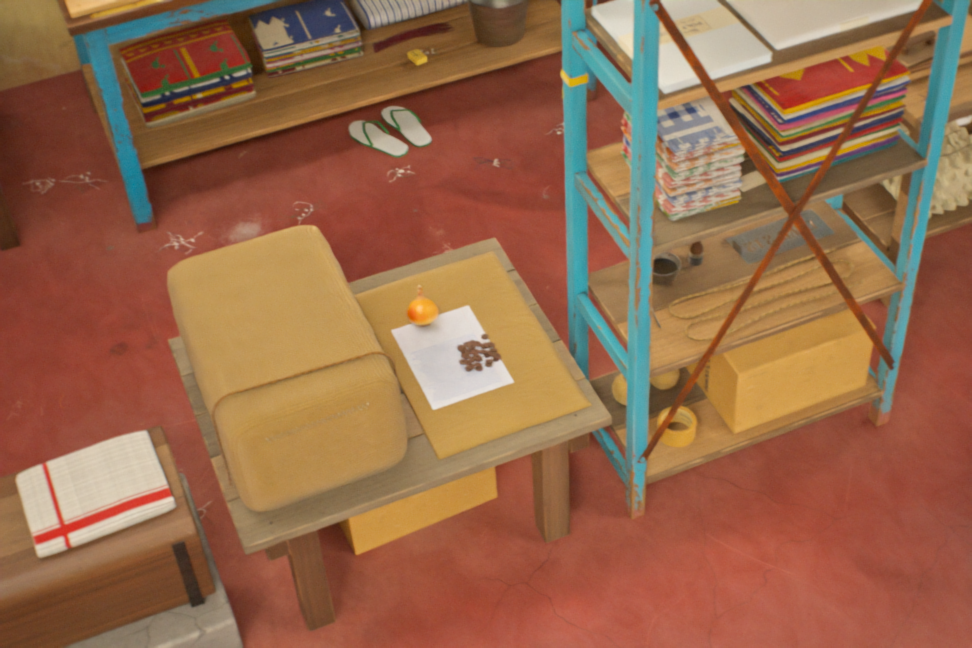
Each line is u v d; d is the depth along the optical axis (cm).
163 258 458.7
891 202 433.3
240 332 329.2
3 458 400.9
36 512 325.9
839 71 325.5
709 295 360.8
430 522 378.0
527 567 367.7
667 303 359.3
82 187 486.4
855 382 385.5
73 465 335.2
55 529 322.2
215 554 374.4
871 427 396.6
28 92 516.7
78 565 320.5
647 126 293.4
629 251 319.5
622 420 383.3
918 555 365.4
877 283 361.5
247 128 470.9
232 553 374.5
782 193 321.6
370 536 370.3
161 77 467.8
